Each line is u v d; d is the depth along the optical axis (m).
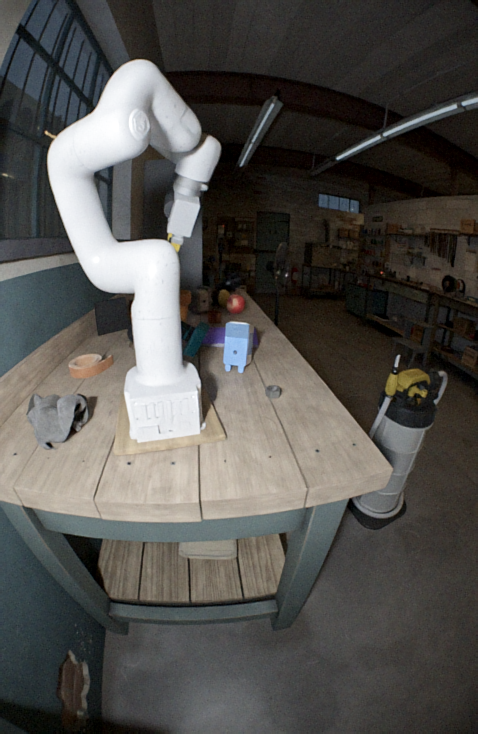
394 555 0.946
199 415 0.447
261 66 1.757
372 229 4.668
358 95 2.034
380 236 4.543
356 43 1.179
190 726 0.316
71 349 0.756
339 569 0.931
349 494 0.367
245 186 6.130
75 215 0.323
